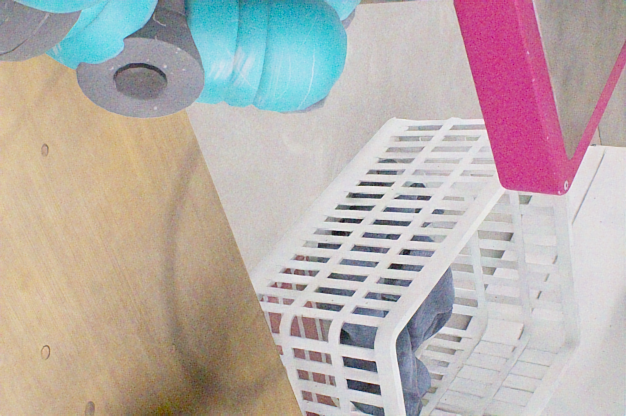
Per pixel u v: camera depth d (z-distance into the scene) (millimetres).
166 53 177
